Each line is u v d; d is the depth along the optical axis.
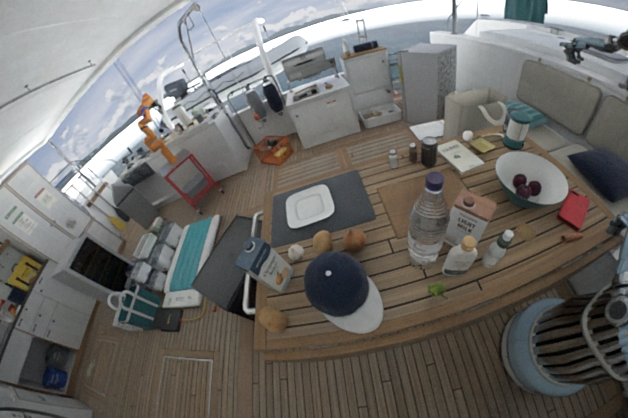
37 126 1.253
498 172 0.558
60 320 1.345
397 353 0.951
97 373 1.239
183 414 0.934
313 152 2.474
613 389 0.335
